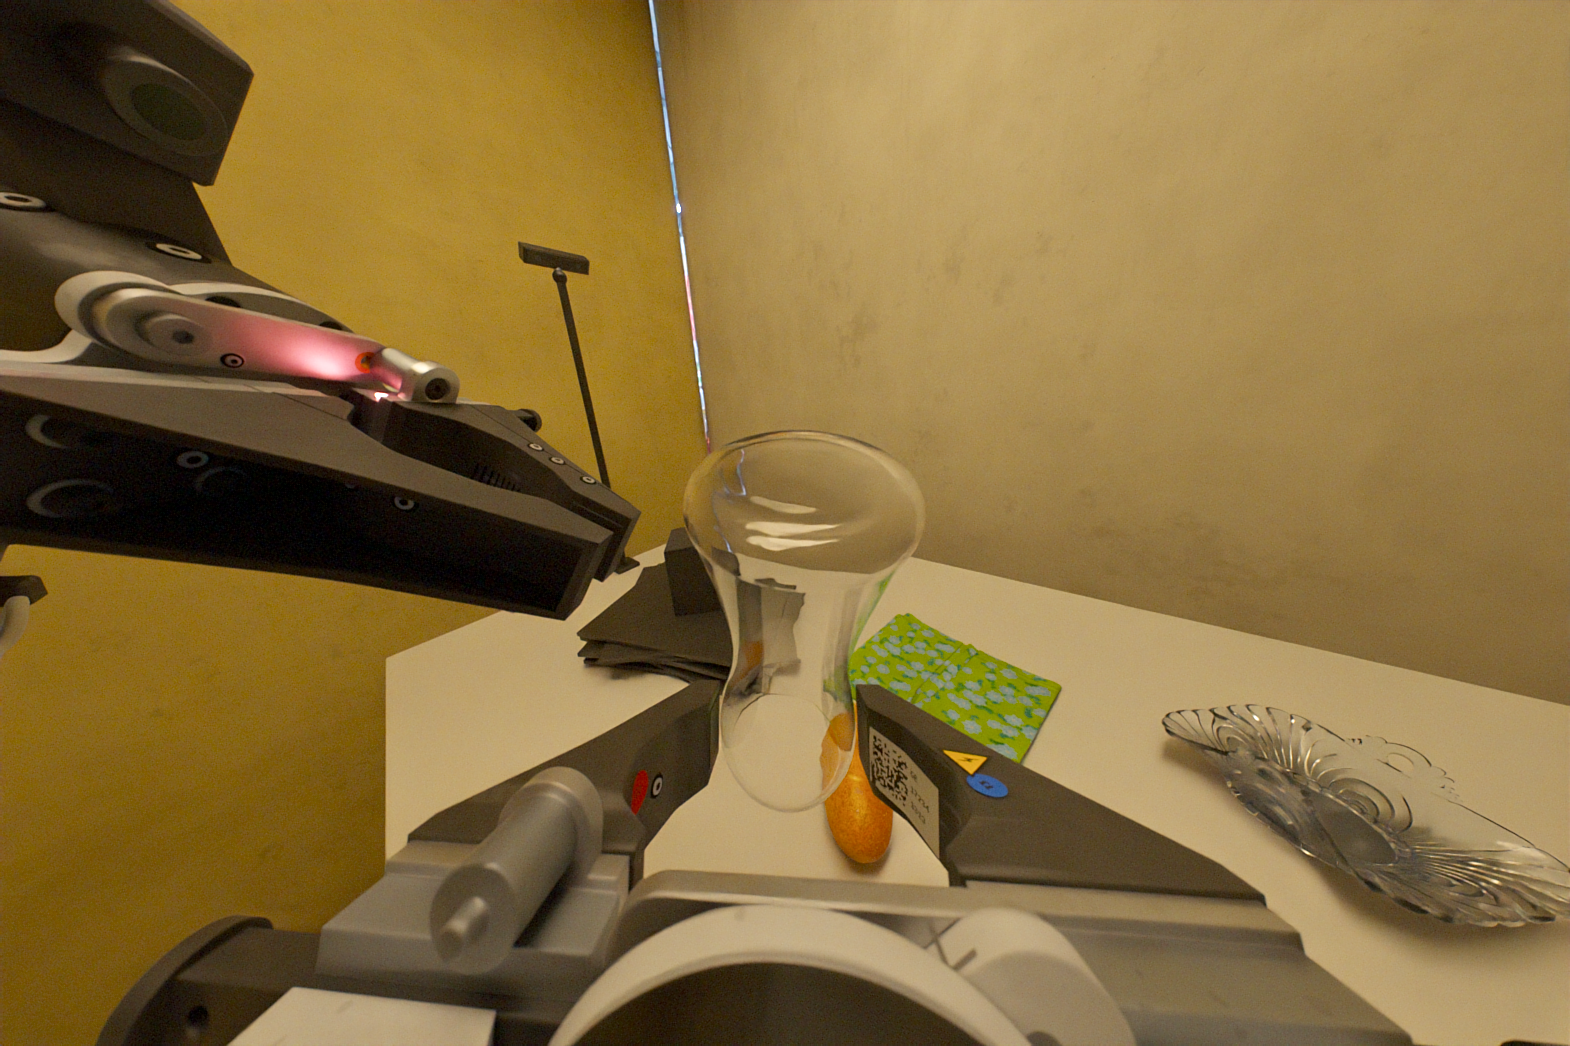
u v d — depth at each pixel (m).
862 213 0.892
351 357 0.100
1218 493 0.635
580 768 0.079
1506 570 0.485
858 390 1.027
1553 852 0.254
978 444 0.863
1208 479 0.638
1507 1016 0.195
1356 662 0.422
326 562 0.071
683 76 1.124
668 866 0.294
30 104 0.073
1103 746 0.355
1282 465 0.582
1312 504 0.573
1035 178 0.677
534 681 0.519
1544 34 0.391
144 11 0.076
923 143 0.774
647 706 0.456
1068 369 0.720
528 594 0.090
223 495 0.071
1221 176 0.546
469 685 0.524
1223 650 0.458
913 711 0.106
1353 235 0.492
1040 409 0.767
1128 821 0.062
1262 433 0.586
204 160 0.094
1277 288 0.541
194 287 0.076
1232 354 0.584
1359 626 0.576
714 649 0.477
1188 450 0.644
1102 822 0.062
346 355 0.099
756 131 1.015
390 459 0.075
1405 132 0.452
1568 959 0.211
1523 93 0.405
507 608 0.085
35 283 0.067
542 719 0.451
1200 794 0.308
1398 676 0.399
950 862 0.056
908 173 0.807
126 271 0.072
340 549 0.075
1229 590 0.658
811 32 0.857
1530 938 0.219
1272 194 0.523
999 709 0.396
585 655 0.516
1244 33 0.503
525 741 0.422
